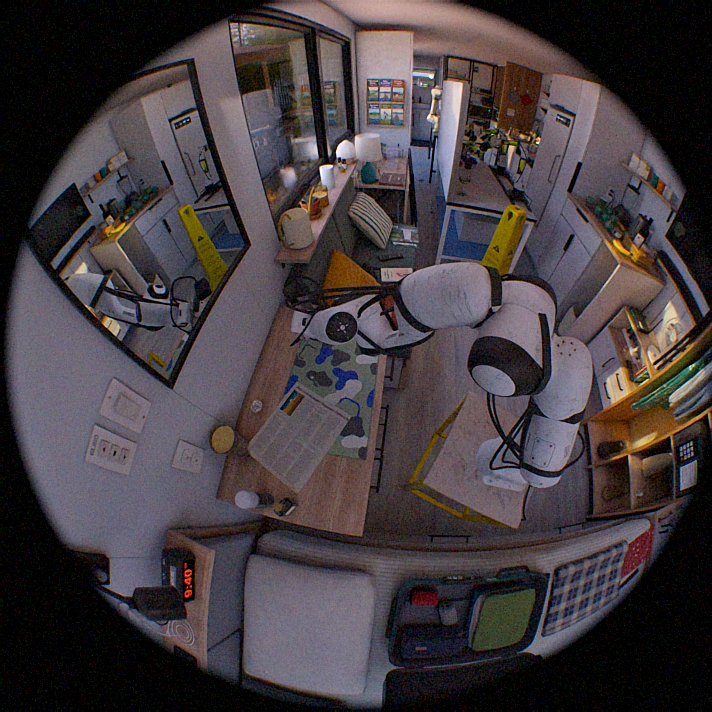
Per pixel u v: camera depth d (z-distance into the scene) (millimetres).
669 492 661
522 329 310
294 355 890
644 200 996
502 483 725
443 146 1717
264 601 535
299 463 697
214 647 348
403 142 1985
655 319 1095
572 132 1168
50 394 186
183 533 446
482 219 1947
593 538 643
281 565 633
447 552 837
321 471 685
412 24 954
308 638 481
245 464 694
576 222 1439
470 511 1240
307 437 738
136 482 355
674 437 577
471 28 784
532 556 658
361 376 839
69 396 225
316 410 782
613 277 1115
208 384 617
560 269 1732
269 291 915
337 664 407
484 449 763
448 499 1290
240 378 780
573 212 1456
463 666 361
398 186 1676
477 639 431
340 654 433
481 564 672
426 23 878
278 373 855
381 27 1113
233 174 562
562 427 371
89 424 263
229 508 705
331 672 381
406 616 579
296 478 674
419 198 3019
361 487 659
